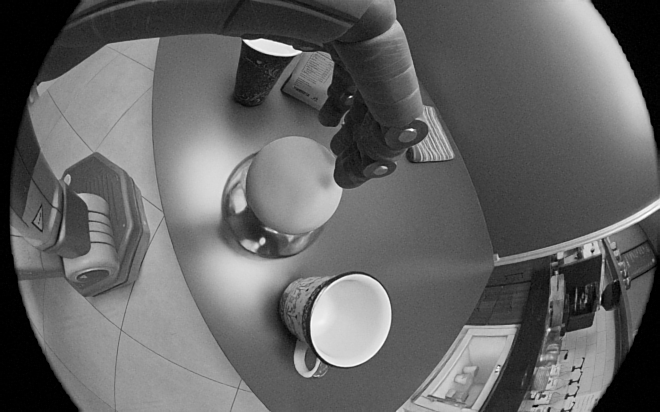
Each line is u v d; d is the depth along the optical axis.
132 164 0.658
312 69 0.245
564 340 0.578
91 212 0.117
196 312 0.689
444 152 0.513
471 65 0.462
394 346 0.289
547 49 0.234
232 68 0.266
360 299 0.209
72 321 0.246
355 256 0.296
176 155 0.201
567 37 0.146
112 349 0.369
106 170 0.419
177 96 0.211
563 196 0.353
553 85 0.277
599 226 0.243
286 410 0.179
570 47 0.158
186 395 0.501
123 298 0.507
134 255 0.501
